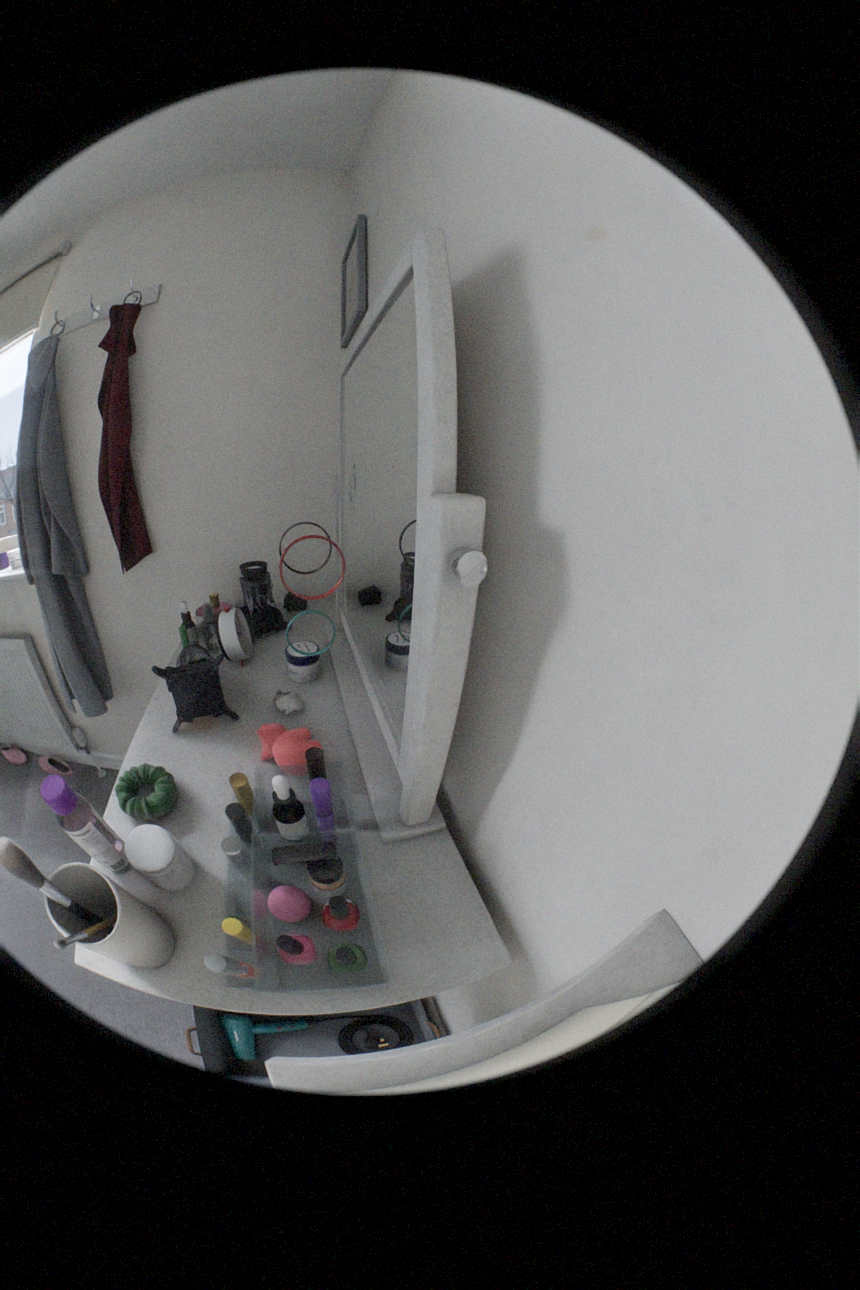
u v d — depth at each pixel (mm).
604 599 141
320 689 547
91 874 120
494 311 182
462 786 303
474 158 91
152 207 367
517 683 222
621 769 116
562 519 169
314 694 534
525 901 160
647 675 110
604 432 125
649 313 69
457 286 217
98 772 947
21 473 498
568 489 161
